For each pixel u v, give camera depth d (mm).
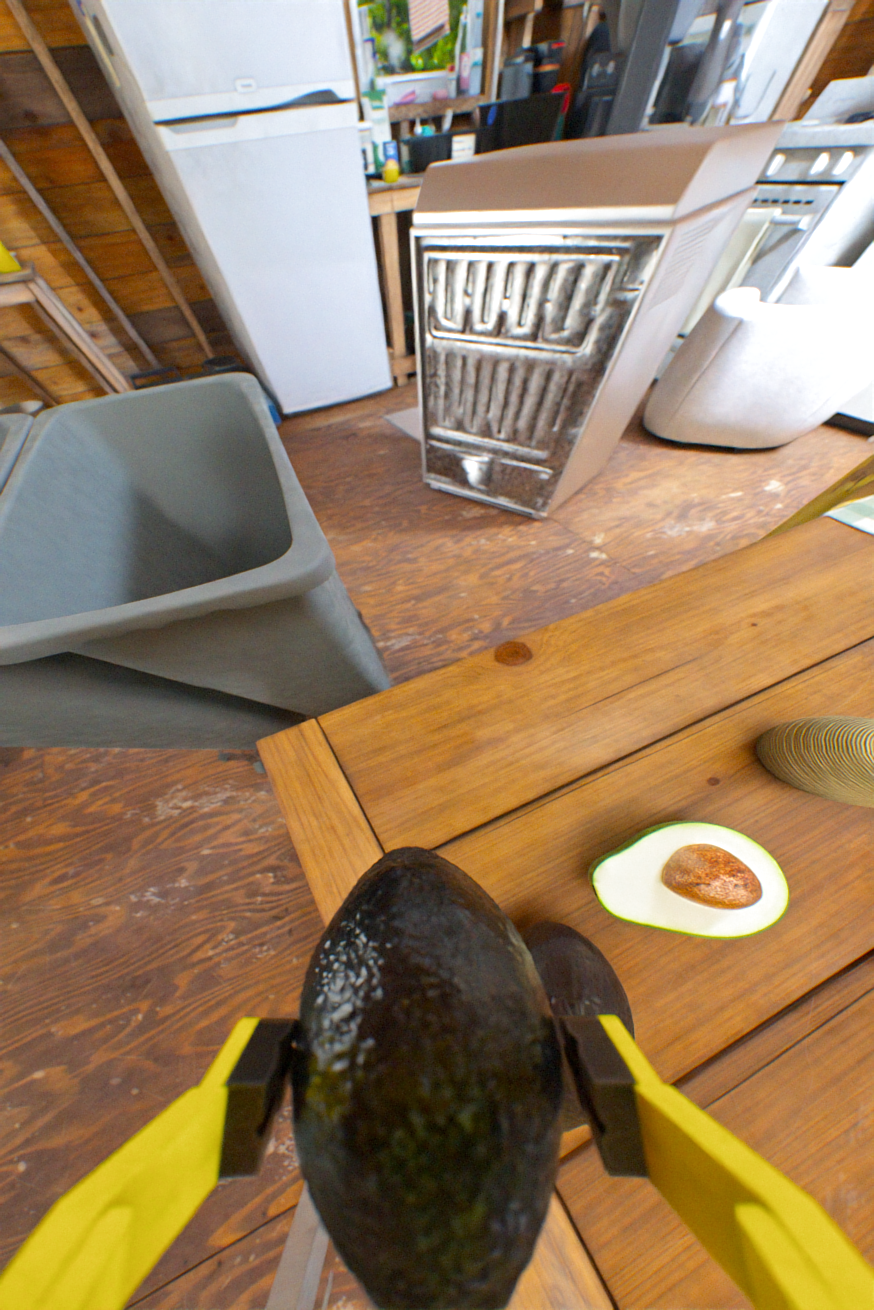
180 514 525
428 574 1338
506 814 232
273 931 765
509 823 227
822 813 217
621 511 1458
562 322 859
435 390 1201
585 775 244
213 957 748
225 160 1251
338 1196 53
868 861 202
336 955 80
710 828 191
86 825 919
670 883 175
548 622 1171
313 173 1350
